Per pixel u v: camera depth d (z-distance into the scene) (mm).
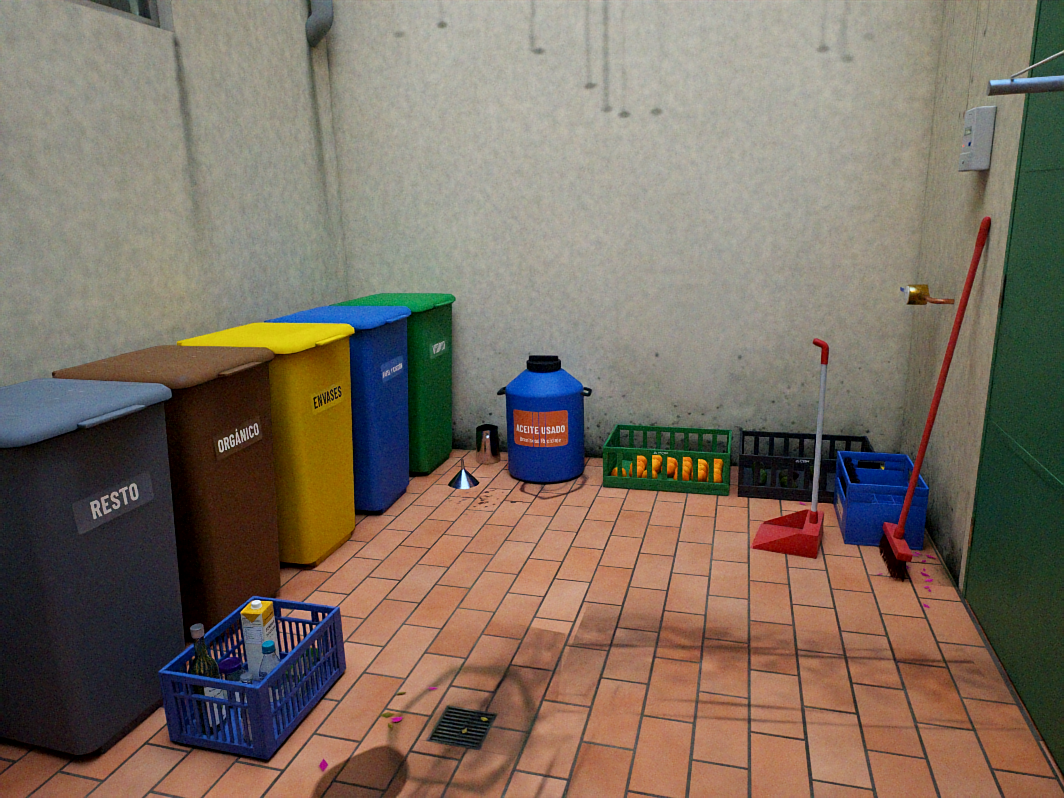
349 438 3106
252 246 3441
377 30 3872
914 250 3447
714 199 3629
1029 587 2010
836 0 3287
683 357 3860
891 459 3264
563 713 2051
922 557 2870
